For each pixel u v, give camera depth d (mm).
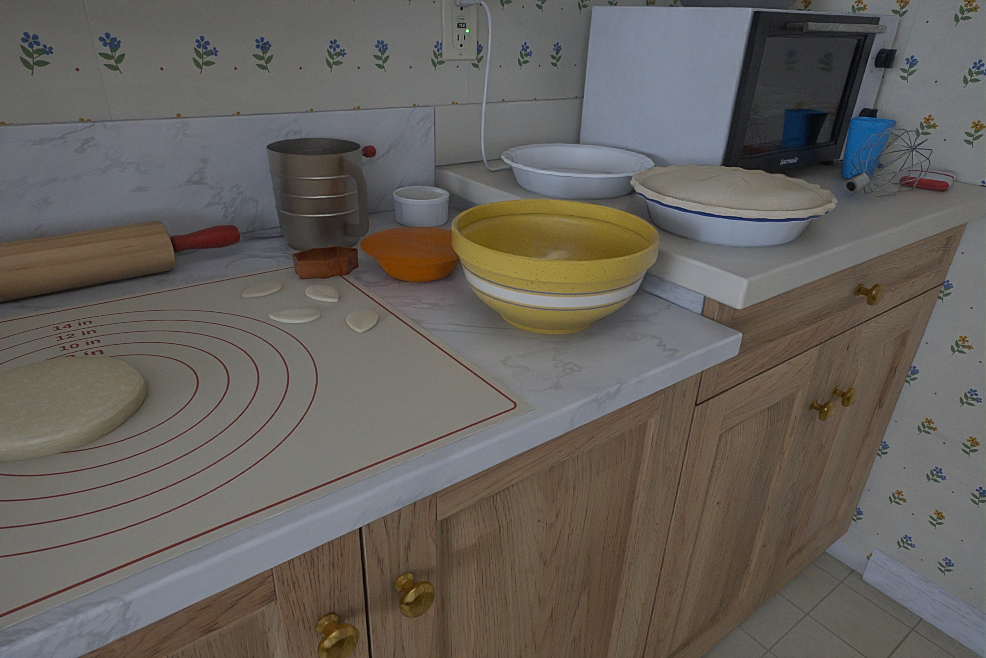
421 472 468
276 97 913
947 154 1159
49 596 357
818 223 867
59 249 697
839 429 1159
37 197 771
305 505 429
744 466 951
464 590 634
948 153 1157
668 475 806
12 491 430
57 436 461
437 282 794
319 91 946
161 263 763
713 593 1081
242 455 472
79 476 446
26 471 449
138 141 812
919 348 1276
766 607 1405
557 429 551
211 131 858
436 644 633
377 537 522
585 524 727
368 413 527
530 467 617
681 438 789
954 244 1144
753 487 1007
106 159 799
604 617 858
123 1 767
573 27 1187
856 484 1367
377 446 488
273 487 442
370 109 987
